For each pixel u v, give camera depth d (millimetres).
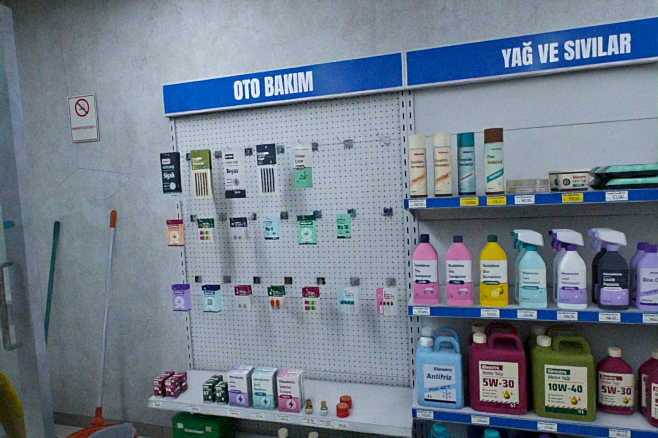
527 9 1678
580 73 1599
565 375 1425
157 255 2267
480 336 1520
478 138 1719
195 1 2079
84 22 2272
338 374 1977
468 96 1717
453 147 1749
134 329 2352
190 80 2008
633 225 1593
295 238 1980
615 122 1581
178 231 1957
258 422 2119
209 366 2172
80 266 2421
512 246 1718
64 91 2348
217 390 1814
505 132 1689
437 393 1551
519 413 1479
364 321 1920
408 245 1825
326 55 1919
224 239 2086
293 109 1929
